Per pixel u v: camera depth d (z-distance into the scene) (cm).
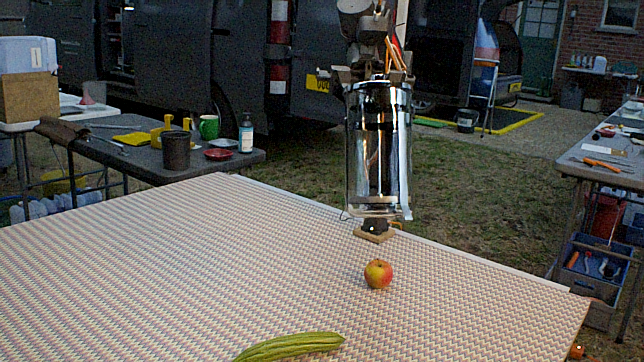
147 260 108.3
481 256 287.7
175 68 439.6
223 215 135.2
